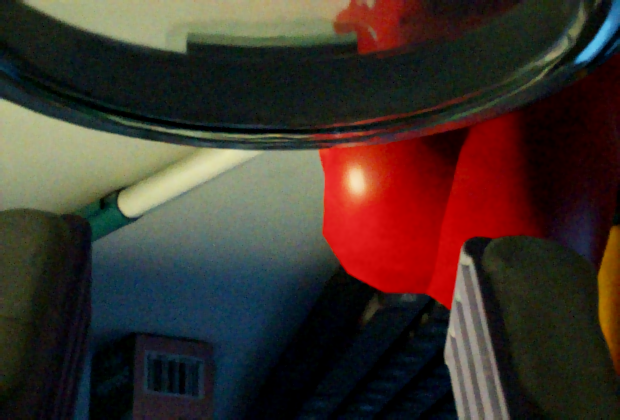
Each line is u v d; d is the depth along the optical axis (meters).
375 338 0.573
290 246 0.535
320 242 0.531
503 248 0.153
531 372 0.137
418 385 0.638
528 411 0.134
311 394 0.663
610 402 0.136
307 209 0.500
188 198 0.489
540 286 0.148
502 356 0.140
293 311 0.611
